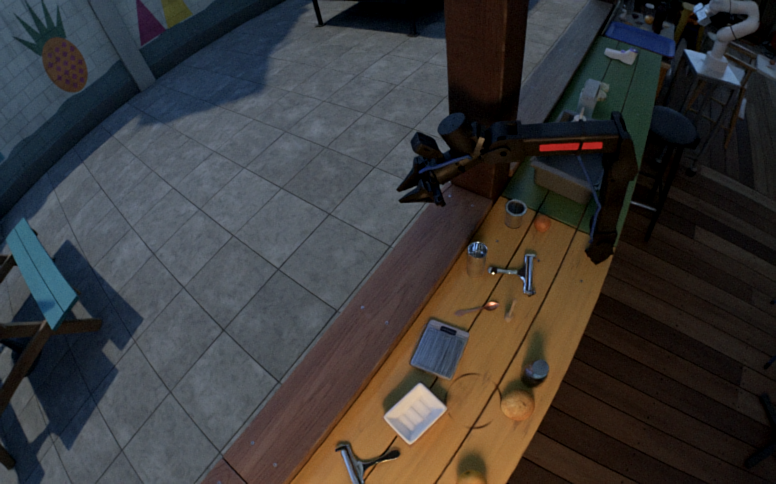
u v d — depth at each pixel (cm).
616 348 161.0
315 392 76.4
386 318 85.5
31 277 186.9
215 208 261.5
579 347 165.4
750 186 204.1
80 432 162.1
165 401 173.8
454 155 71.2
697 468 115.6
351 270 212.6
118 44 375.7
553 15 399.3
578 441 138.5
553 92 131.3
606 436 136.9
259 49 438.1
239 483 64.8
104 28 349.2
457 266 97.0
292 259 222.9
